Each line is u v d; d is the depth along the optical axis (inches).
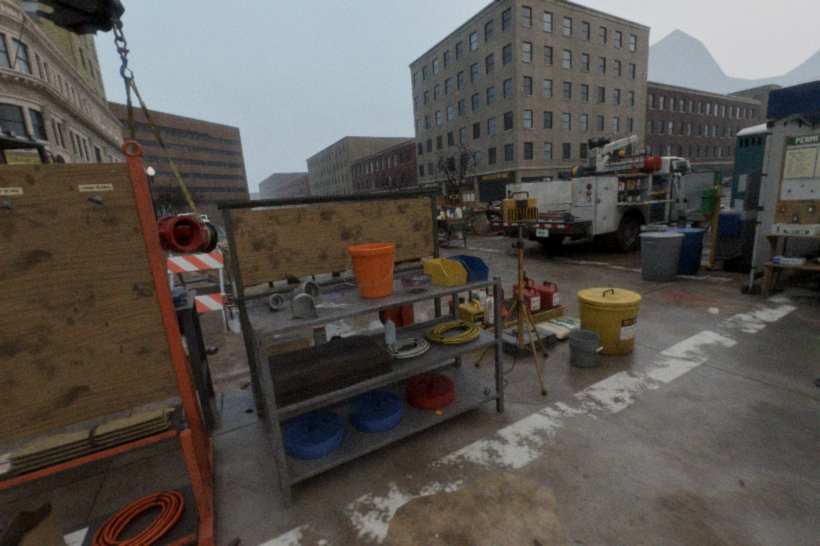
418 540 59.24
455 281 82.82
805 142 148.42
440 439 83.87
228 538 62.04
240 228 88.94
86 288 59.28
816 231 144.58
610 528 58.83
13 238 54.14
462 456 77.85
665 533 57.23
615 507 62.63
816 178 147.35
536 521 61.09
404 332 97.10
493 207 593.98
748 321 138.23
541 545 56.79
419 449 81.02
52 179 55.33
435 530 60.82
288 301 79.57
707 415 85.14
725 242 239.40
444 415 83.82
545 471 71.95
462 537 59.20
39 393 58.23
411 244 113.49
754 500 61.76
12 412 56.92
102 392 62.37
